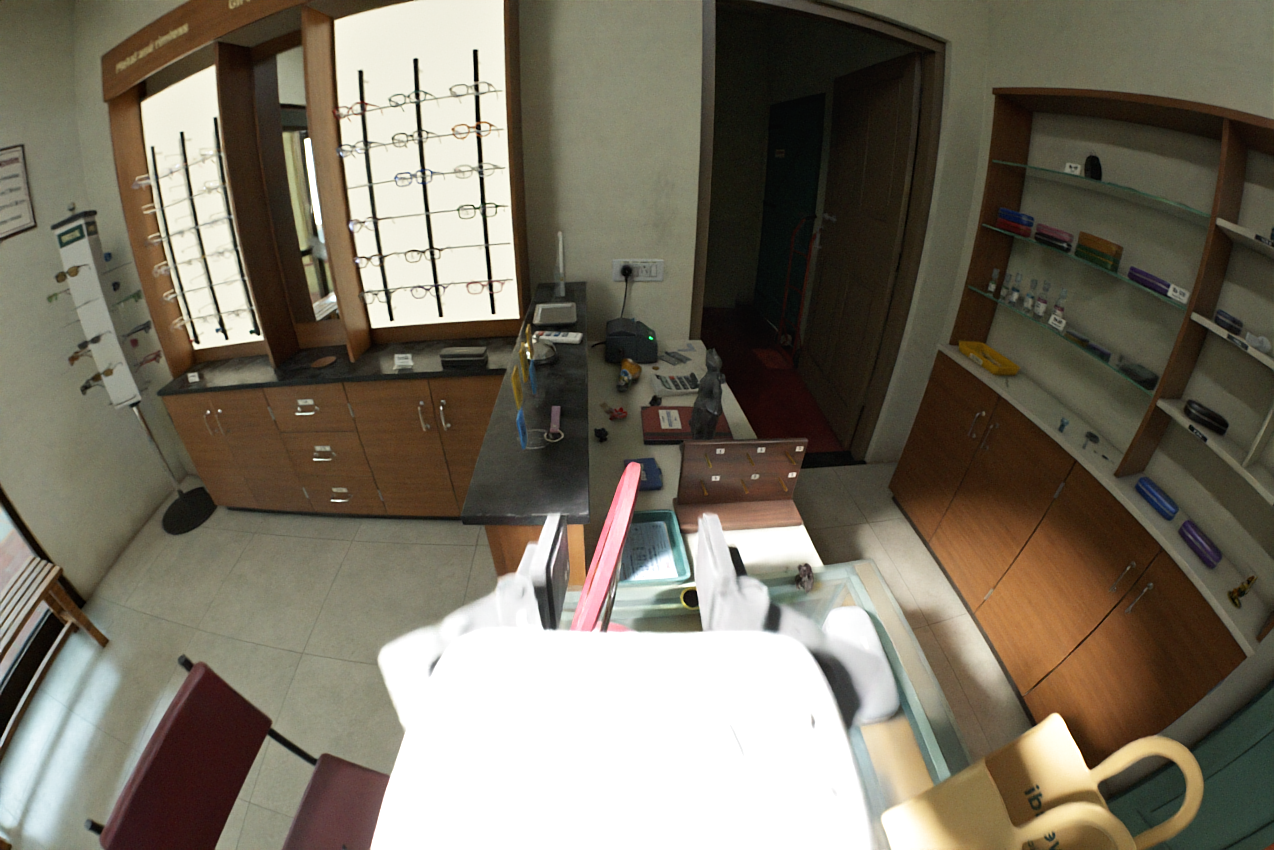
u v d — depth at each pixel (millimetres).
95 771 638
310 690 1194
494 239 1557
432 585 1646
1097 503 815
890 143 1677
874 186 1905
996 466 1266
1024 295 1294
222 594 1469
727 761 69
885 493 2062
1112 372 911
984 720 1003
